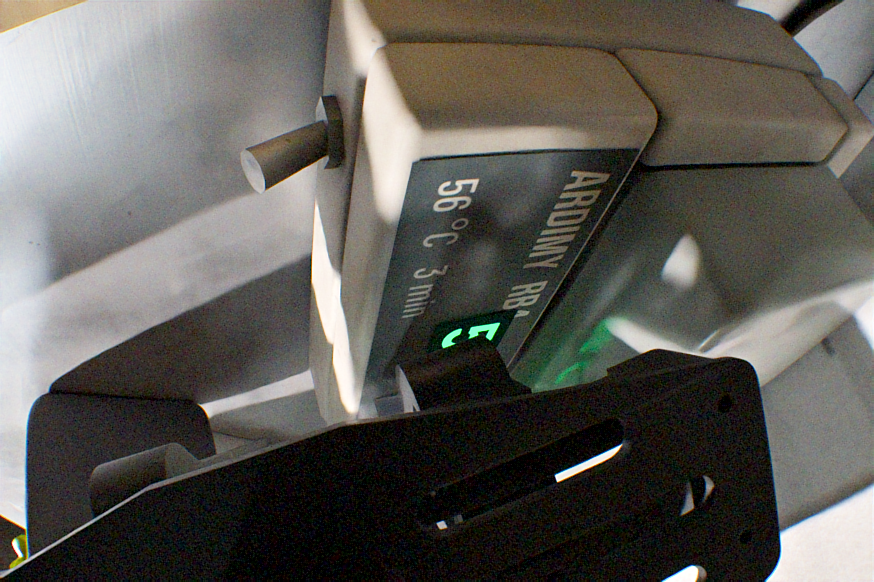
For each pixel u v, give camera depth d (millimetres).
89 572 65
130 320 239
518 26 127
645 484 79
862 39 227
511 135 110
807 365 350
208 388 314
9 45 119
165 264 218
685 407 80
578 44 133
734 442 82
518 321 183
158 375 285
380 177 117
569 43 132
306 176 206
